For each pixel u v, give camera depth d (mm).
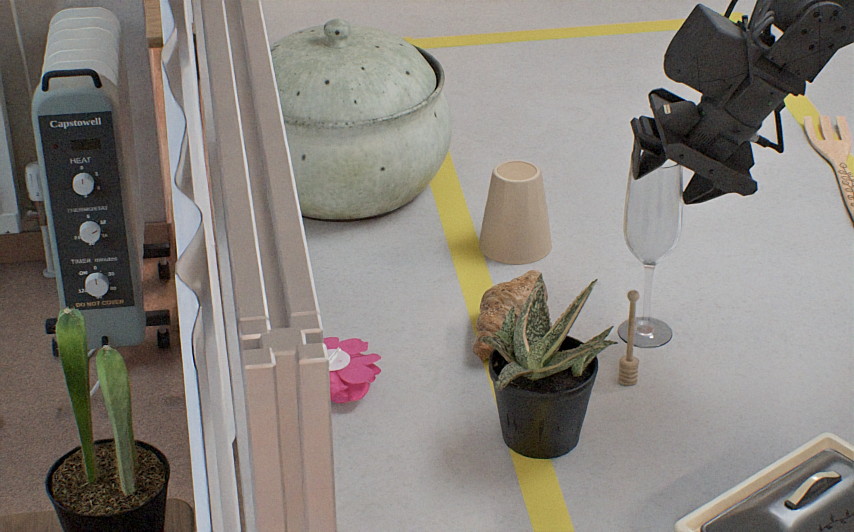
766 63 1570
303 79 1927
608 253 1936
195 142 1245
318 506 830
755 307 1838
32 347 3395
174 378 3299
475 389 1715
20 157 3552
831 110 2237
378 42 1983
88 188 3034
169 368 3328
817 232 1971
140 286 3207
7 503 2983
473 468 1607
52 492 2019
